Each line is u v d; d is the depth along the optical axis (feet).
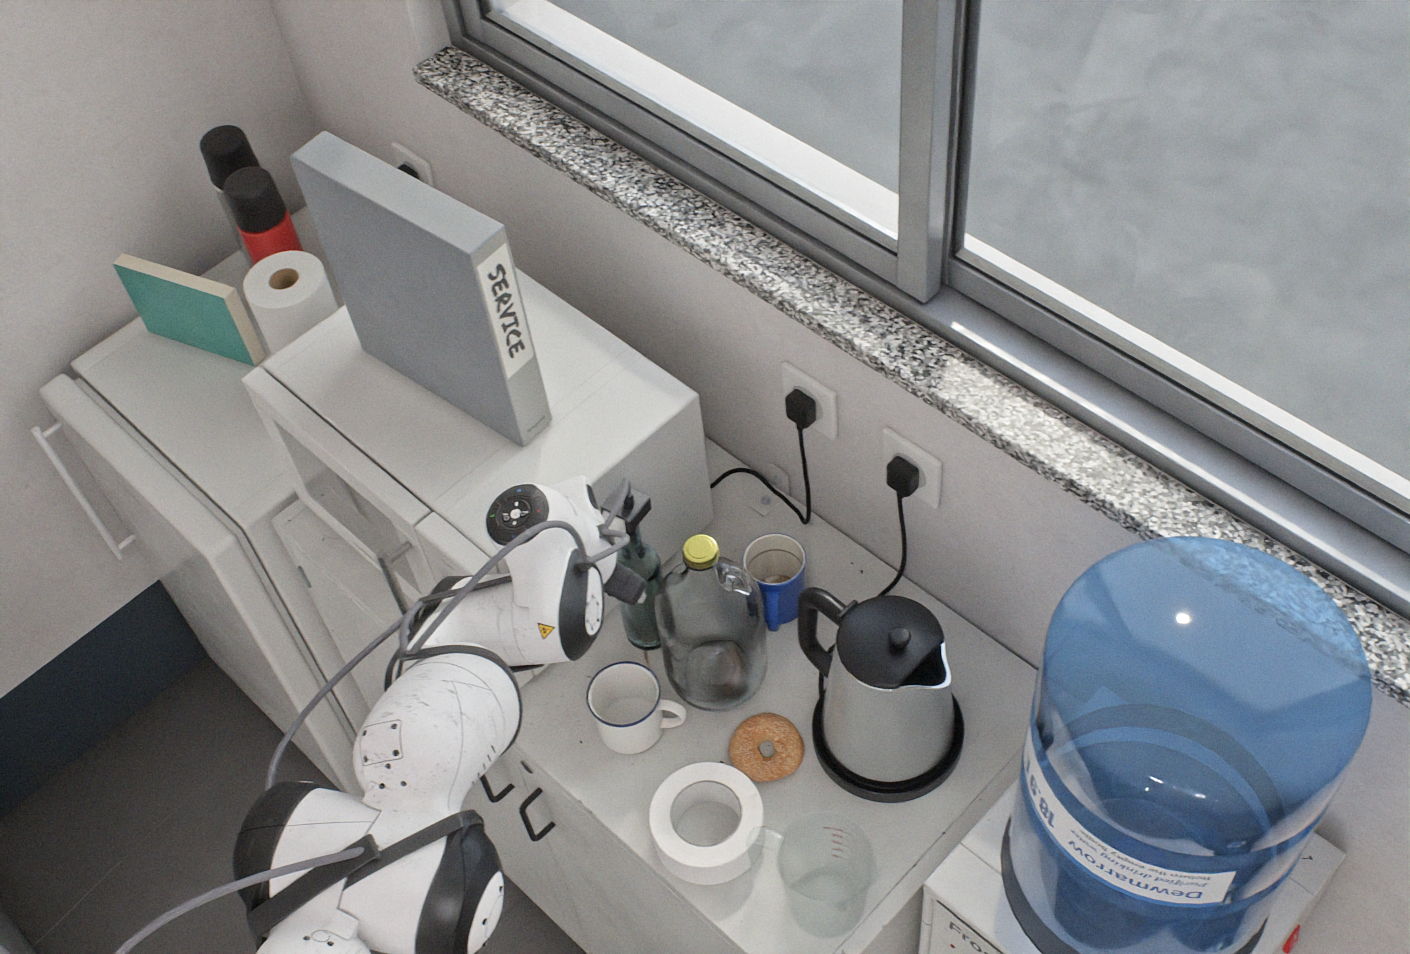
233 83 7.621
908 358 5.422
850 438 6.068
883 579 6.435
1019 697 6.043
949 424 5.484
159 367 7.558
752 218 5.895
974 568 6.003
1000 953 5.110
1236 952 4.986
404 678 4.188
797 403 5.995
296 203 8.338
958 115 4.920
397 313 5.759
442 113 6.900
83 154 7.205
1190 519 4.908
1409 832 5.010
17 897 8.824
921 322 5.513
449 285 5.302
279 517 6.875
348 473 5.895
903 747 5.577
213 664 9.731
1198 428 5.017
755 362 6.242
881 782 5.751
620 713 6.118
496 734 4.195
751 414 6.559
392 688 4.156
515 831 7.361
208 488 7.053
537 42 6.353
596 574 5.119
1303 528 4.772
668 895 5.810
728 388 6.562
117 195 7.465
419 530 5.671
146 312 7.562
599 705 6.060
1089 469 5.061
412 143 7.350
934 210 5.146
